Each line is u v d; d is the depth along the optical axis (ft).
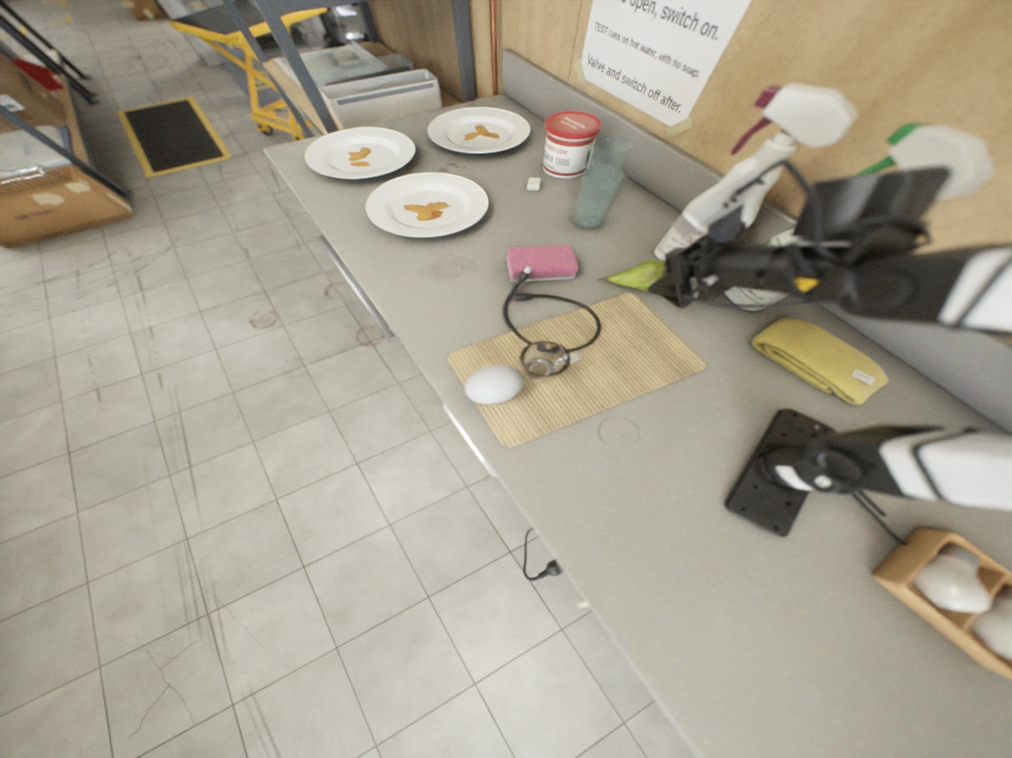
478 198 1.894
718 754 0.897
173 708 2.999
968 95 0.975
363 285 1.656
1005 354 1.195
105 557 3.544
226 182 6.536
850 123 0.961
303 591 3.417
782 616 1.040
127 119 7.563
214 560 3.539
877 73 1.086
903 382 1.426
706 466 1.254
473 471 3.990
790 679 0.970
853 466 0.863
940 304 0.632
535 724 2.968
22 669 3.116
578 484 1.220
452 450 4.106
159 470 3.968
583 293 1.643
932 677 0.975
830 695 0.955
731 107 1.469
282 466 4.000
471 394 1.220
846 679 0.971
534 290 1.650
